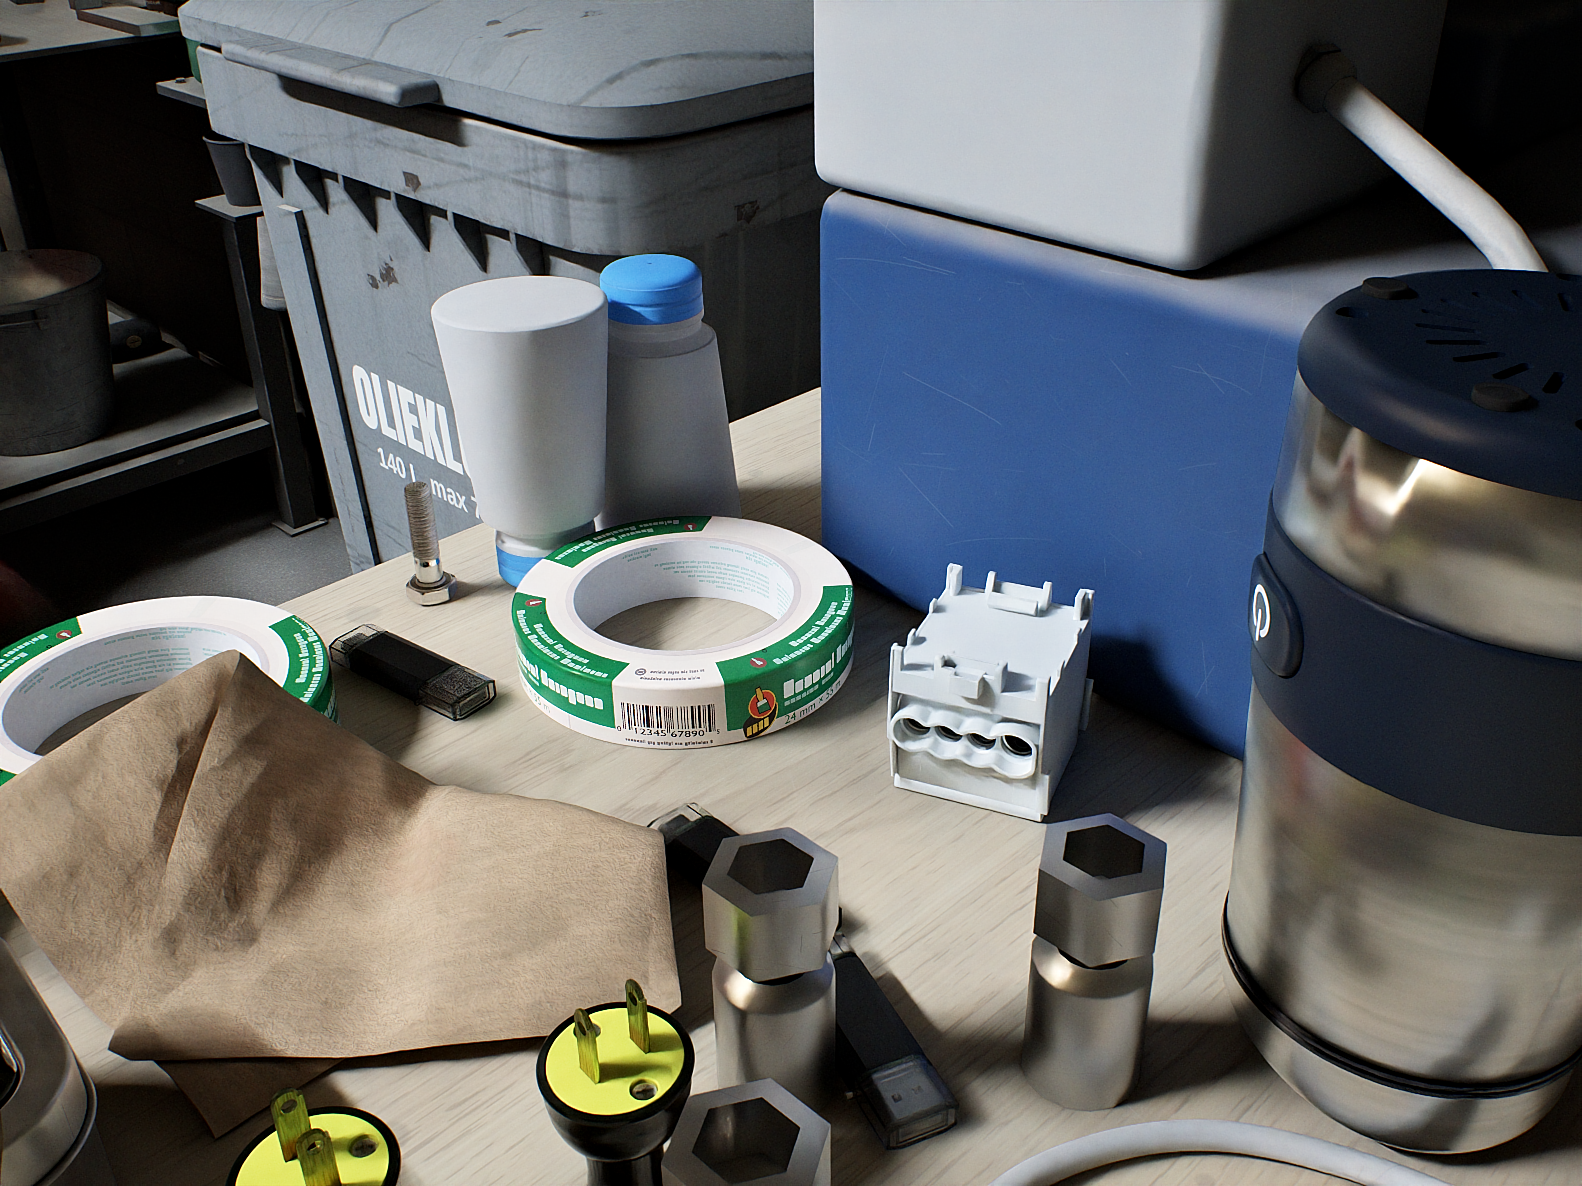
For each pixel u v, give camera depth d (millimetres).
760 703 486
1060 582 494
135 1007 378
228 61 990
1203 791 465
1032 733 432
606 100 748
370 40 868
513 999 378
